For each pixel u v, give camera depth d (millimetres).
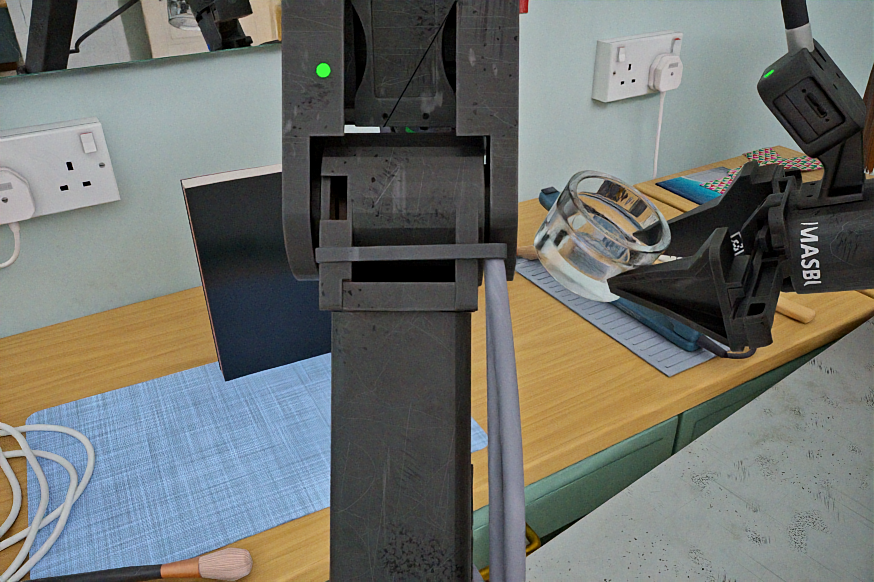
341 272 253
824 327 803
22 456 641
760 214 389
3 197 706
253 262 682
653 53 1096
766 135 1387
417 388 257
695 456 624
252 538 559
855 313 827
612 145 1186
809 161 1242
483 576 607
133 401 703
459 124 254
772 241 384
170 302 868
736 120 1321
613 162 1205
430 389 257
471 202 252
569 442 647
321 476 613
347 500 256
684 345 756
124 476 616
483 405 694
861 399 687
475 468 621
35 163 730
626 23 1087
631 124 1187
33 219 784
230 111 841
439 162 256
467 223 252
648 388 713
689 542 545
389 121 282
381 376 257
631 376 730
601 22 1062
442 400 256
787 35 340
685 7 1134
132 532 564
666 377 728
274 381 728
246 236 666
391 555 255
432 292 253
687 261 386
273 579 526
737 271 360
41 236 796
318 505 585
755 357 755
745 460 619
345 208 305
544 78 1054
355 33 305
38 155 728
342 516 257
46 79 732
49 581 514
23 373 748
